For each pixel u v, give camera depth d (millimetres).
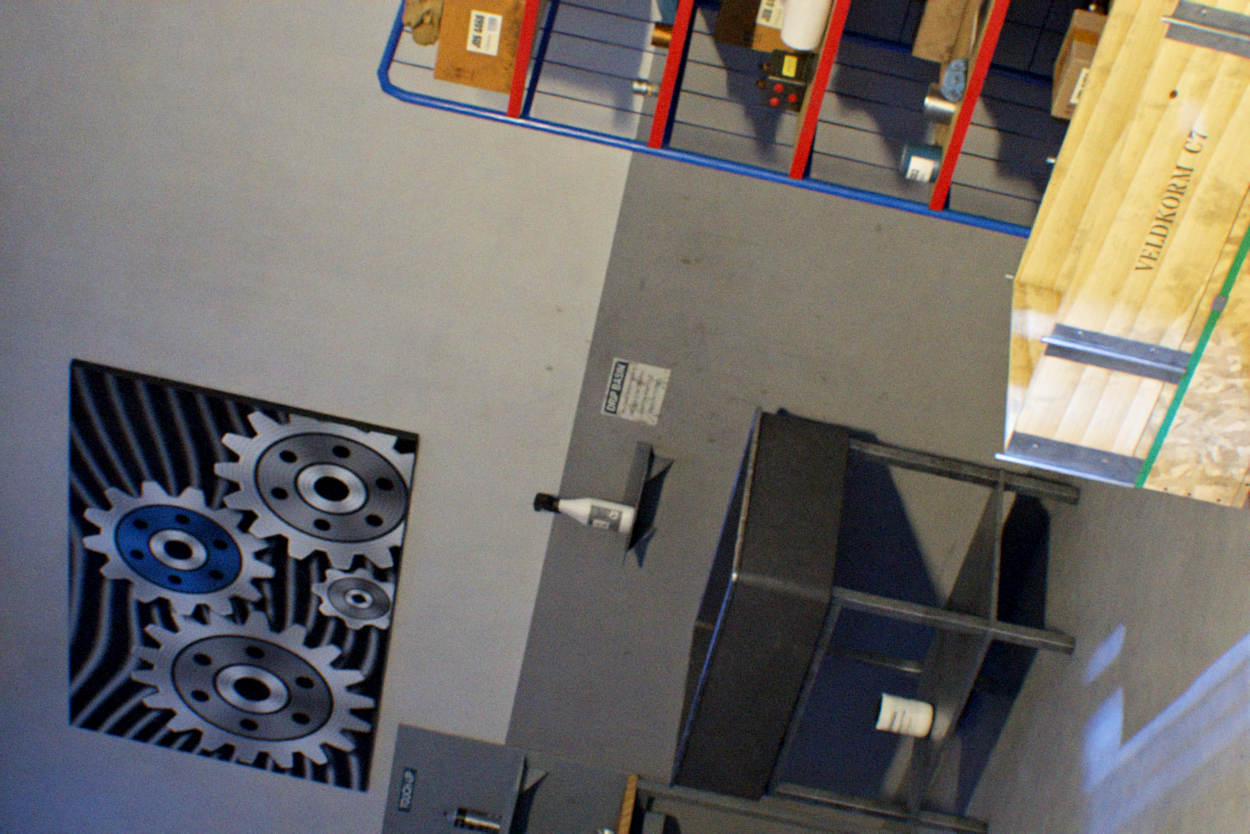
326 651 7731
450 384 6901
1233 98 3582
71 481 7352
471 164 6352
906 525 7040
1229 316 3866
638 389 6814
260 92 6281
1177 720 5090
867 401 6731
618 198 6364
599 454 7011
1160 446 4076
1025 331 4325
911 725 6748
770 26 5591
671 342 6681
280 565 7480
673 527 7174
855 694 7576
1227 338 3898
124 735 8190
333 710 7932
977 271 6366
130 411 7108
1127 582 5816
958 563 7118
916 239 6322
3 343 7033
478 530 7296
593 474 7069
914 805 6751
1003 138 6065
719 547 6960
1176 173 3690
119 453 7237
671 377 6769
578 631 7546
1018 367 4262
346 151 6377
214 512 7356
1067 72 5204
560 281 6585
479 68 5418
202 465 7222
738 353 6675
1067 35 5294
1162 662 5322
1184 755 4974
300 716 7979
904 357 6604
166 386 7018
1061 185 4248
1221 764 4694
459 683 7797
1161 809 5055
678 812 8105
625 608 7445
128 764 8354
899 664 7146
